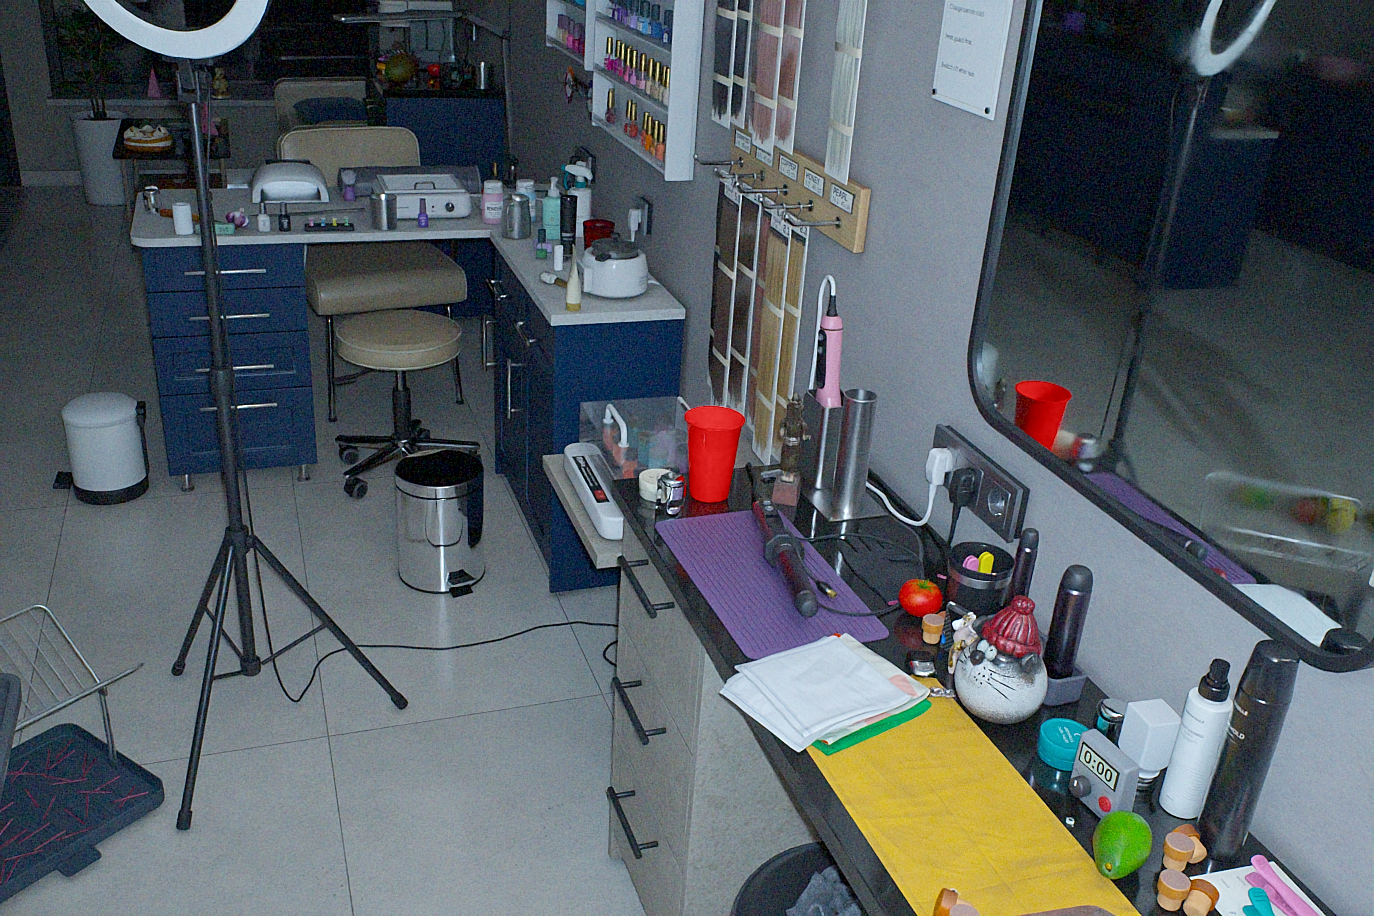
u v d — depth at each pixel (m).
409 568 3.176
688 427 1.948
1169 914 1.249
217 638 2.401
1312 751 1.294
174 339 3.348
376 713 2.730
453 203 3.527
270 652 2.908
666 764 1.958
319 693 2.781
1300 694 1.303
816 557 1.848
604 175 3.581
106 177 6.126
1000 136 1.724
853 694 1.526
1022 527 1.754
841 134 2.079
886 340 2.083
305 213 3.490
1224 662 1.320
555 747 2.666
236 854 2.327
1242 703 1.257
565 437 3.022
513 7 4.498
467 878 2.311
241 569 2.465
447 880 2.303
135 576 3.164
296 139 4.107
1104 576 1.592
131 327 4.726
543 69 4.156
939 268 1.905
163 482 3.627
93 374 4.301
